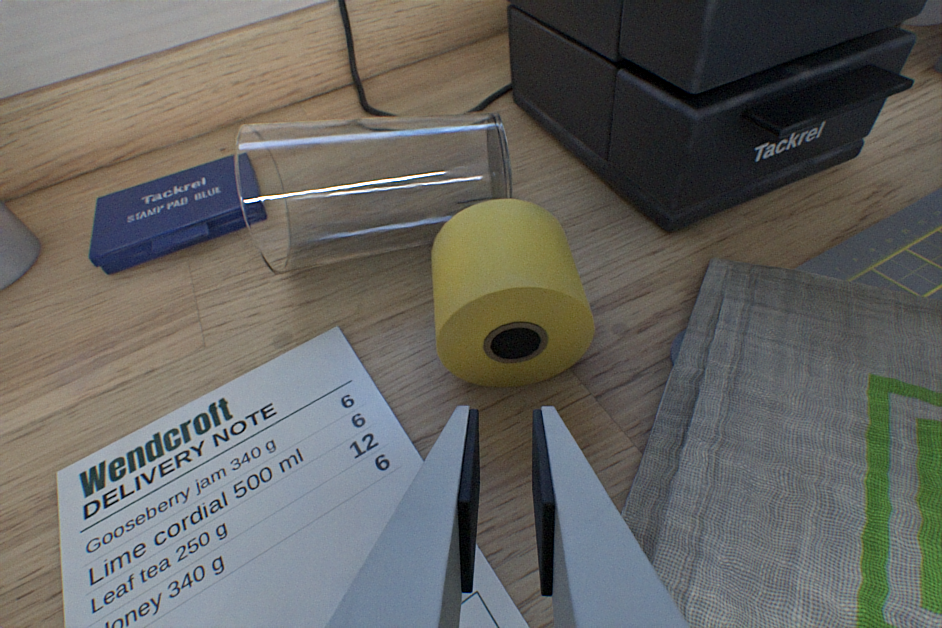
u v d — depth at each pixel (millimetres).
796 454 197
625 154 302
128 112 430
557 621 81
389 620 61
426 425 237
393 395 250
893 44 261
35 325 320
